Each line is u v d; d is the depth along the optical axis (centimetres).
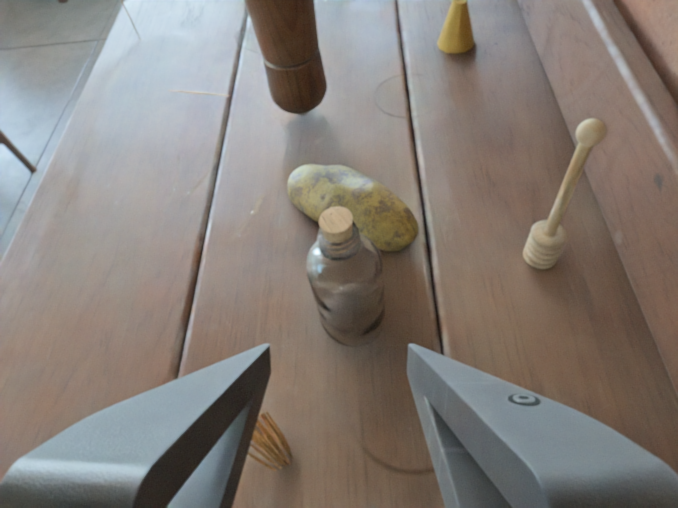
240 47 49.4
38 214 38.5
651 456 7.1
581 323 28.2
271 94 38.6
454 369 11.5
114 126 43.8
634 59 28.8
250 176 38.2
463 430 9.6
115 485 6.7
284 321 30.5
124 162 40.9
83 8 246.9
